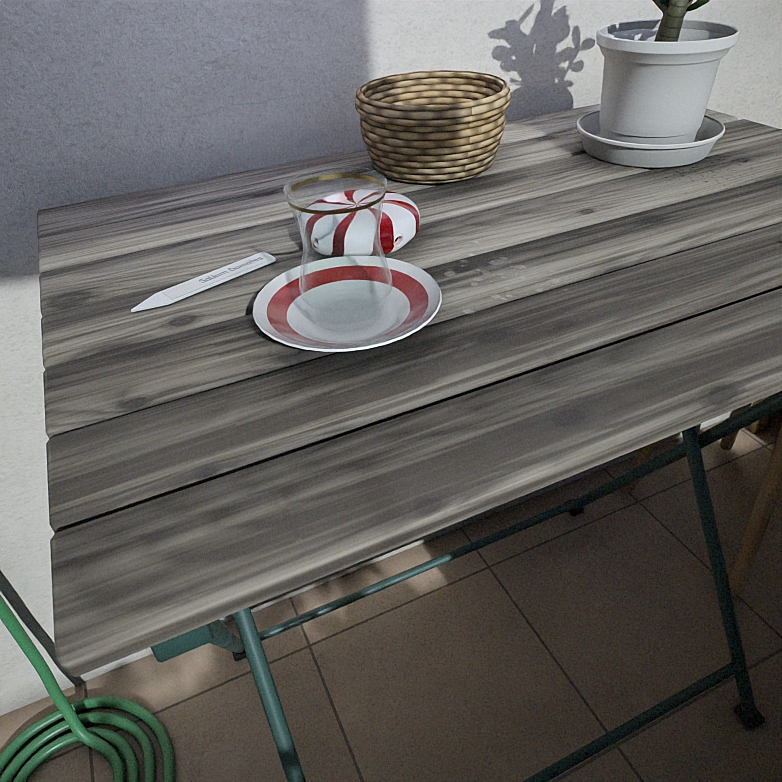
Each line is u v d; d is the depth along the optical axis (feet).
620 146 1.927
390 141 1.838
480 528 3.885
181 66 1.952
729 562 3.609
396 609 3.471
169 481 0.981
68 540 0.894
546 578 3.582
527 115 2.554
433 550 3.771
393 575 3.332
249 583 0.832
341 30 2.090
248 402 1.124
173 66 1.943
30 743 2.952
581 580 3.561
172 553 0.868
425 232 1.655
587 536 3.800
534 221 1.677
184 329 1.346
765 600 3.409
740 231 1.590
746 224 1.602
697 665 3.145
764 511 3.106
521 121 2.405
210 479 1.003
